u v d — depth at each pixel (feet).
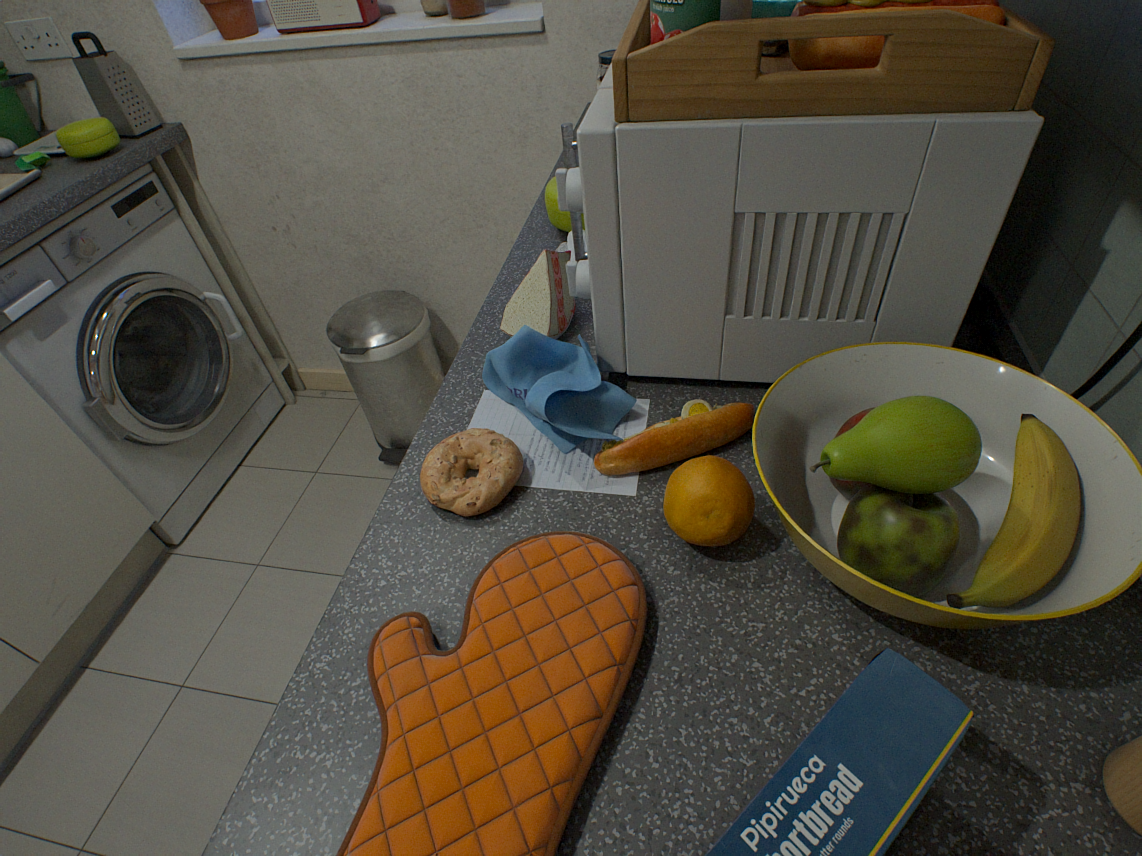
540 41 4.121
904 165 1.435
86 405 4.531
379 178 5.064
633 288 1.815
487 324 2.433
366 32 4.242
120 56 4.710
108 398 4.621
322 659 1.470
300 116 4.804
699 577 1.537
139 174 4.884
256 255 5.877
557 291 2.236
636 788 1.210
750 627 1.430
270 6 4.301
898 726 0.936
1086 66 1.767
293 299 6.193
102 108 4.712
